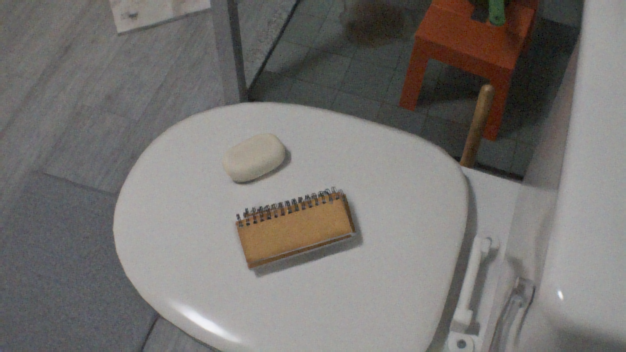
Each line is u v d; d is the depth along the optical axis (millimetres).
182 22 1723
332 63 1574
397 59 1580
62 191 1431
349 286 835
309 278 842
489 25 1352
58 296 1303
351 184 917
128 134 1529
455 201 904
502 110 1375
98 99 1587
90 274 1330
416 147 954
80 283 1319
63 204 1413
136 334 1256
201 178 926
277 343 800
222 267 853
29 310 1285
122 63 1649
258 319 816
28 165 1485
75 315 1281
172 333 1271
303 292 833
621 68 564
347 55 1588
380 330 804
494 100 1363
